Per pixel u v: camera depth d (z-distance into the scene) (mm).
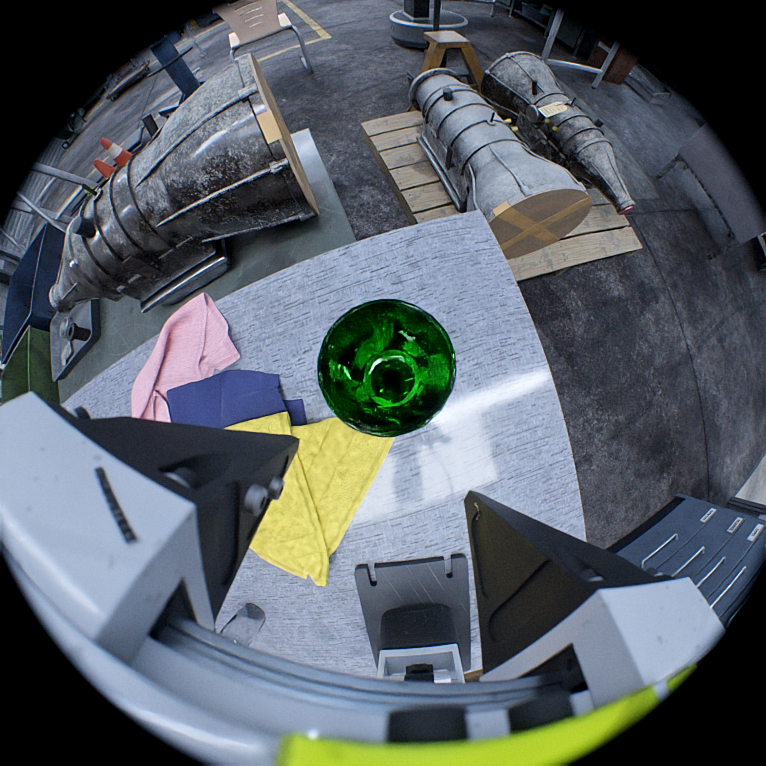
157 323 618
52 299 391
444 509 294
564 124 699
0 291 1166
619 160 1074
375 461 296
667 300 1030
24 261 650
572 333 1061
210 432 62
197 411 310
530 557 53
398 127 1041
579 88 1113
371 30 1244
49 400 655
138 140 1169
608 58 749
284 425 281
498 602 55
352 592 294
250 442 68
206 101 236
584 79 1115
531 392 294
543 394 293
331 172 1158
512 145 644
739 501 838
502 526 69
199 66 1365
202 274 533
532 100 731
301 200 409
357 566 292
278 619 297
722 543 500
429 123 810
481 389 297
